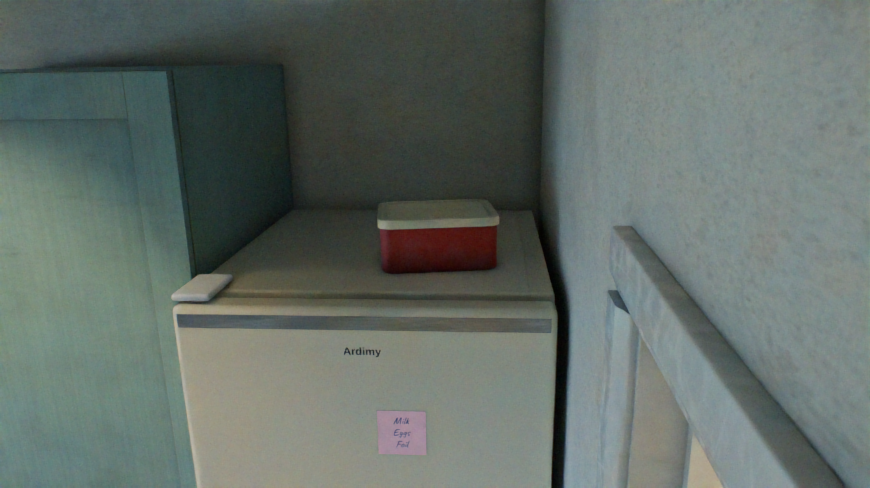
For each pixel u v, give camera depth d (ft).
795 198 0.849
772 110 0.920
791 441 0.811
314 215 5.046
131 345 3.704
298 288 3.456
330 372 3.309
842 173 0.735
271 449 3.455
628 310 1.715
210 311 3.258
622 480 1.854
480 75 5.011
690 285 1.294
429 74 5.030
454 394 3.304
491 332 3.200
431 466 3.428
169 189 3.409
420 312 3.199
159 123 3.316
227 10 4.982
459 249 3.661
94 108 3.314
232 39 5.039
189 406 3.412
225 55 5.076
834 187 0.752
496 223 3.651
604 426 1.925
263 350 3.296
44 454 3.944
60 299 3.650
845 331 0.726
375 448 3.417
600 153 2.363
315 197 5.350
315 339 3.263
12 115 3.347
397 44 4.982
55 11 5.054
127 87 3.274
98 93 3.291
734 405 0.908
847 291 0.723
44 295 3.649
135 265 3.567
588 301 2.627
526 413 3.311
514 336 3.199
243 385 3.358
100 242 3.541
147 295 3.612
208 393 3.383
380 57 5.015
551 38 4.294
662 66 1.514
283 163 5.094
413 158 5.216
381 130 5.169
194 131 3.550
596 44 2.464
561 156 3.655
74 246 3.556
